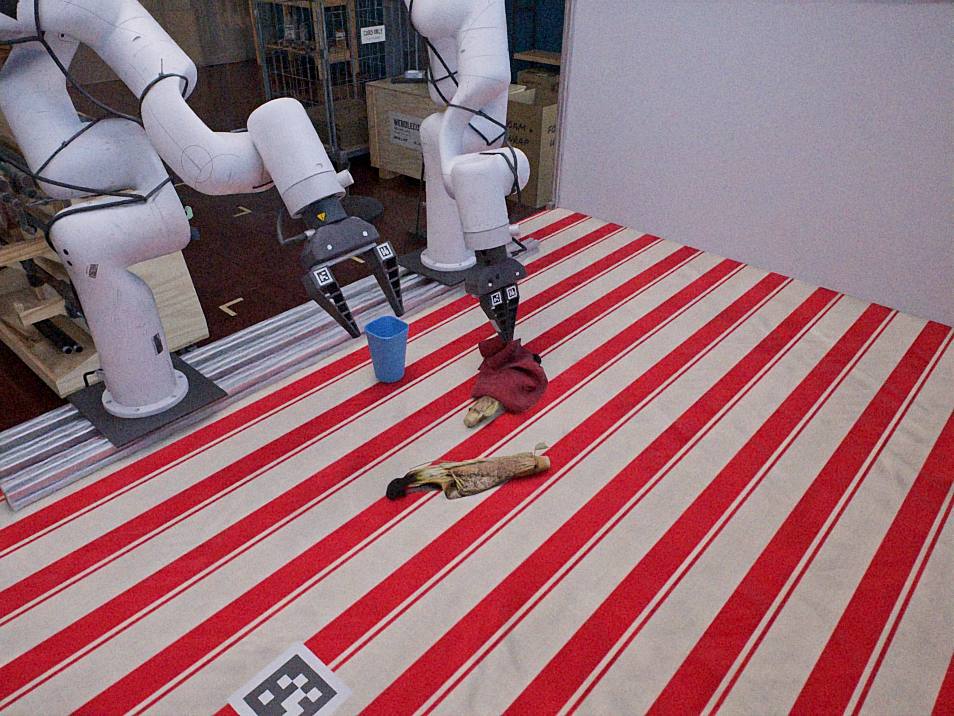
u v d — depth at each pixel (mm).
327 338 1261
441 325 1353
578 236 1726
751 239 1565
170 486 972
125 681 727
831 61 1318
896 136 1295
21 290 2990
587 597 819
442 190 1391
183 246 1001
